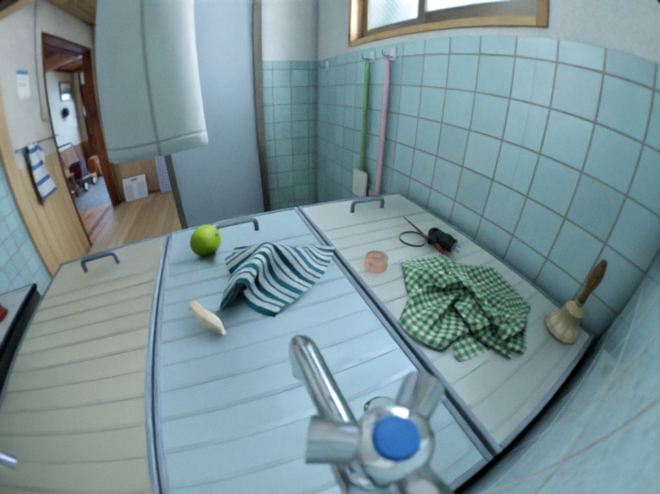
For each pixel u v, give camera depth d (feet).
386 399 0.968
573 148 1.082
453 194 2.181
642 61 0.434
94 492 0.477
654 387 0.169
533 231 1.528
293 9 3.120
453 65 1.679
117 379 0.921
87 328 1.129
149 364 1.012
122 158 0.692
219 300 1.411
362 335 1.247
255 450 0.778
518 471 0.447
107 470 0.574
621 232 0.914
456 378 1.025
